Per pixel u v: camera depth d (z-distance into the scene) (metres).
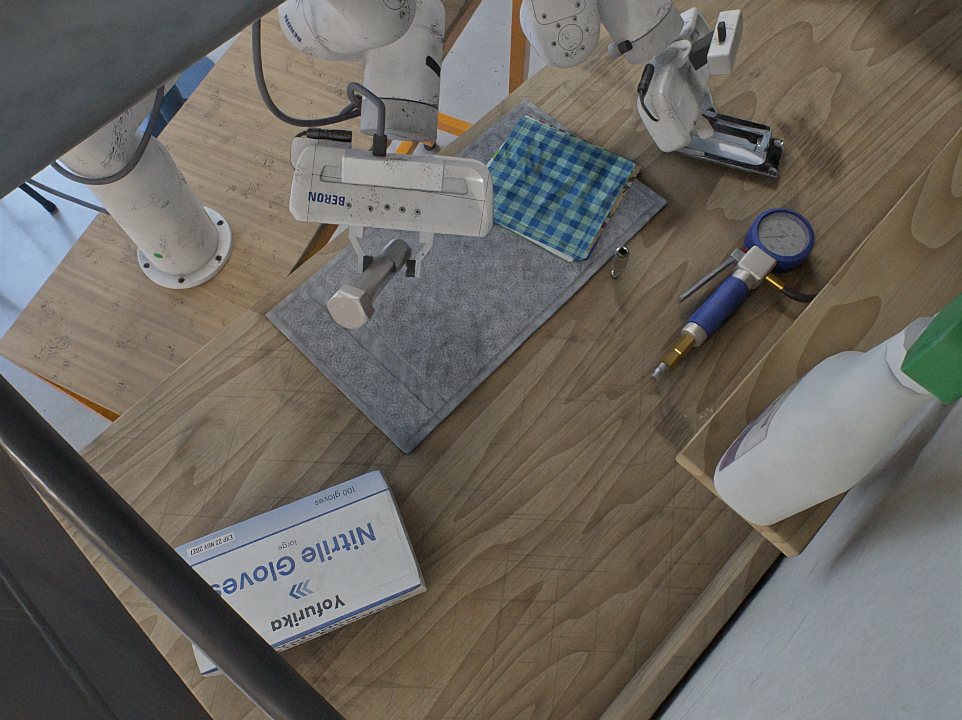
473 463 0.748
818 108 0.929
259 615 0.629
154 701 0.096
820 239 0.850
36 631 0.087
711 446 0.526
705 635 0.605
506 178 0.878
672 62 0.801
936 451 0.499
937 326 0.302
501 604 0.692
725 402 0.541
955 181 0.617
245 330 0.811
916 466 0.512
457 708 0.657
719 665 0.556
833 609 0.441
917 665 0.306
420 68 0.647
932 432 0.540
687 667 0.595
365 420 0.767
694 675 0.594
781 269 0.815
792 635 0.468
